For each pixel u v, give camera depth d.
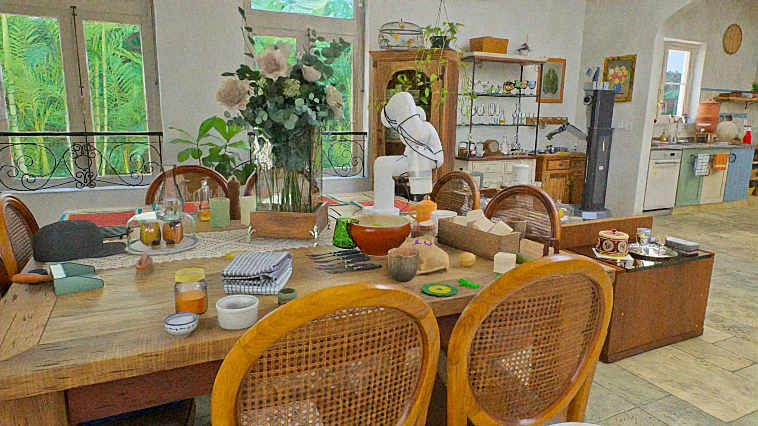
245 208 1.966
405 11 4.806
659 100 6.894
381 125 4.510
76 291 1.236
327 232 1.890
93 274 1.366
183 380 1.039
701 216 6.295
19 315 1.094
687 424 2.006
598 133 5.001
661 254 2.660
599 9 5.639
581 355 1.160
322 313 0.783
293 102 1.683
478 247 1.608
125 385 0.989
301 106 1.653
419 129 1.631
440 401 1.331
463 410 1.035
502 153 5.388
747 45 7.333
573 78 5.931
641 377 2.364
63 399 0.934
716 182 6.663
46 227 1.490
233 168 3.973
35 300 1.180
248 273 1.232
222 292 1.255
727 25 7.038
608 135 5.047
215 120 3.870
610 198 5.684
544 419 1.143
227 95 1.577
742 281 3.791
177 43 3.980
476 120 5.418
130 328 1.039
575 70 5.922
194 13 3.994
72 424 0.980
